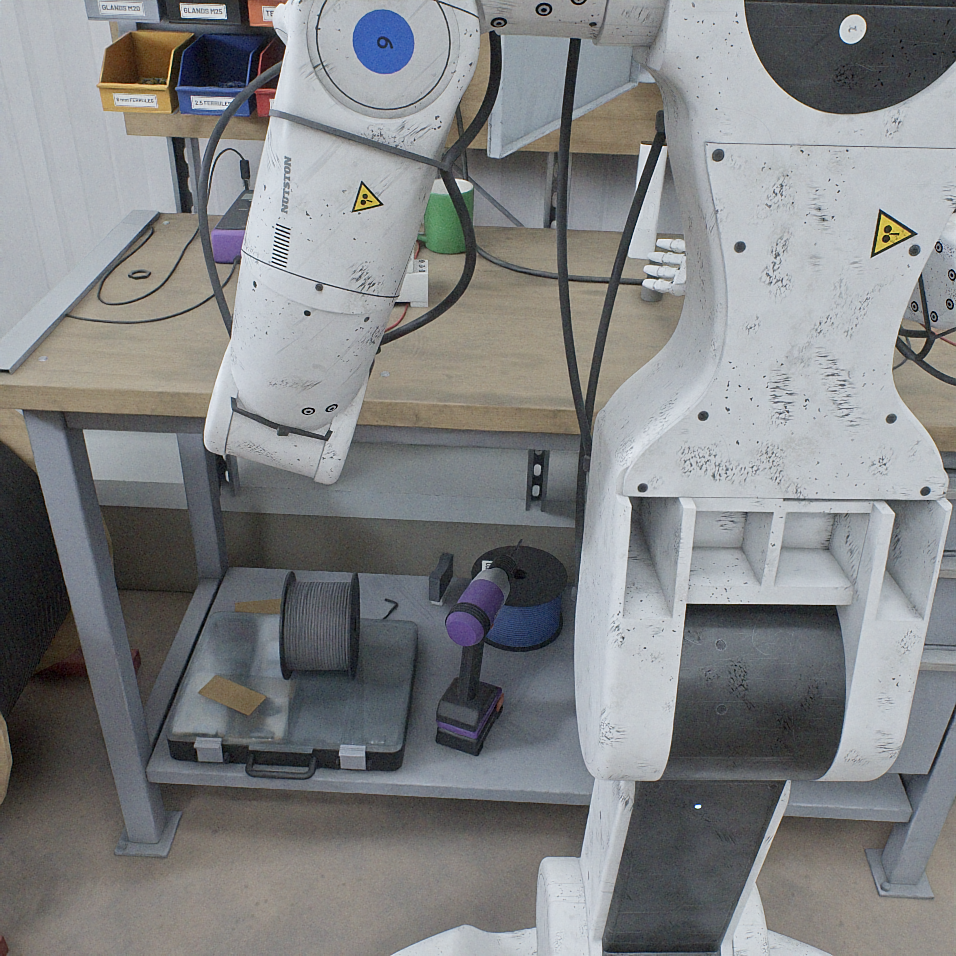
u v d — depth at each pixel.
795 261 0.536
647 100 1.589
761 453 0.585
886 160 0.514
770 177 0.516
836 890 1.675
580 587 0.748
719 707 0.636
